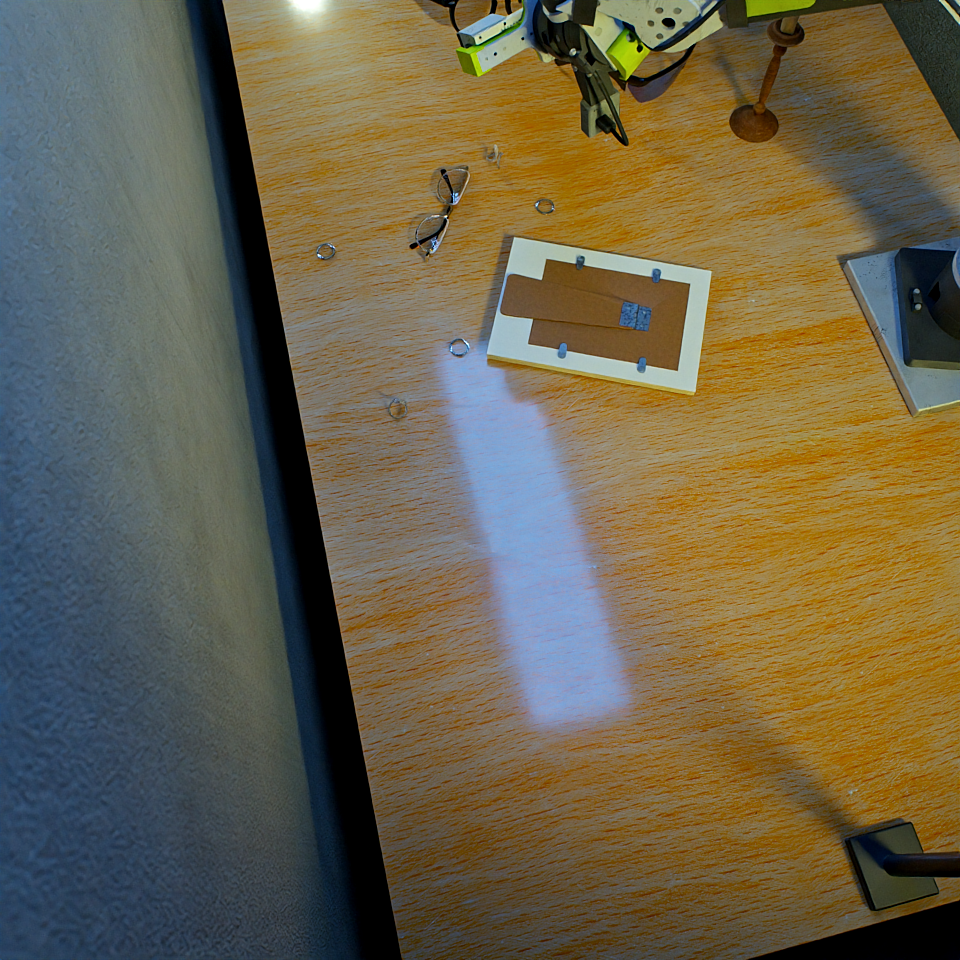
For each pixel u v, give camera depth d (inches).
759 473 38.06
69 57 24.85
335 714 49.89
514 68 46.56
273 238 42.73
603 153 44.45
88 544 18.31
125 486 21.54
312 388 39.73
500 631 35.64
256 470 41.17
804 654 35.21
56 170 21.53
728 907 31.91
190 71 48.01
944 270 38.41
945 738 33.99
